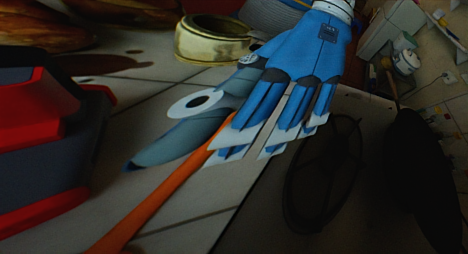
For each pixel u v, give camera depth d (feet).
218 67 1.267
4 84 0.621
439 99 3.266
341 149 1.416
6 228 0.722
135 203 0.870
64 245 0.800
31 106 0.695
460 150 2.584
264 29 3.408
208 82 1.185
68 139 0.803
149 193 0.890
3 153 0.759
